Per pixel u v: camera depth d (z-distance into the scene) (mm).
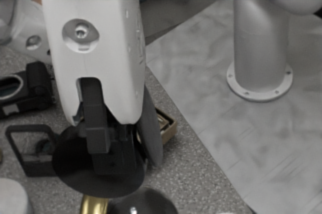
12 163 811
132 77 325
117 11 300
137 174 429
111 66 314
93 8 295
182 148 795
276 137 947
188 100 1028
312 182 879
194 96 1034
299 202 857
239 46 953
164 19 2338
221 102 1016
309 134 944
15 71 949
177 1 2308
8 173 799
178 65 1096
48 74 900
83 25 306
